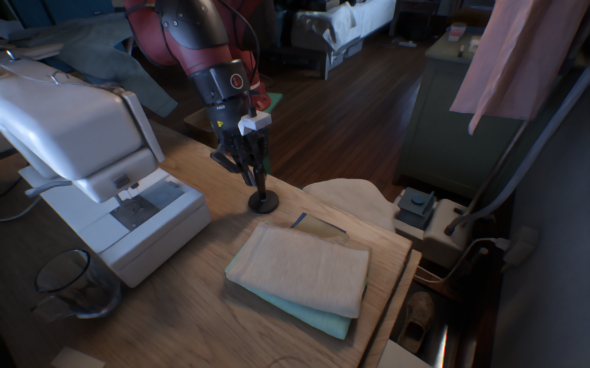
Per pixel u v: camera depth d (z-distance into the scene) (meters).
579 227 0.622
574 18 0.567
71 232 0.540
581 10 0.559
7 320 0.415
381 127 2.189
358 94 2.666
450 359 0.979
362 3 2.997
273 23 0.708
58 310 0.423
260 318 0.401
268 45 0.749
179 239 0.479
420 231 1.217
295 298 0.398
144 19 0.471
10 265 0.488
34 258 0.497
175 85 3.035
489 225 1.320
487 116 1.164
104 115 0.326
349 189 0.983
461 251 1.099
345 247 0.459
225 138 0.475
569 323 0.515
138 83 1.336
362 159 1.885
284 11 2.788
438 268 1.249
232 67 0.411
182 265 0.474
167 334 0.390
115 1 3.457
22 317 0.417
